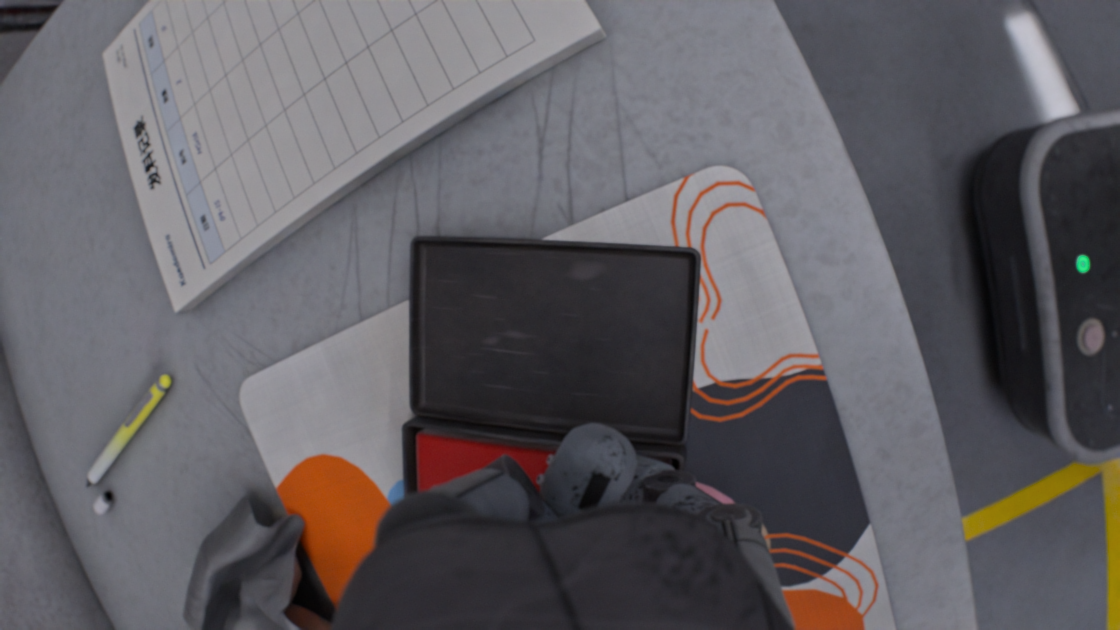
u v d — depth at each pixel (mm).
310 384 280
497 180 248
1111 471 849
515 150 245
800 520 233
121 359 319
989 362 906
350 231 267
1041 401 699
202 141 270
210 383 300
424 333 258
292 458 289
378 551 90
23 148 334
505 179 248
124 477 333
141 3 289
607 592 78
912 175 908
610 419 243
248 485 302
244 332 289
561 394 247
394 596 79
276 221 263
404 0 236
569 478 158
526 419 251
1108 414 640
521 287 246
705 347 235
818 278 223
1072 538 882
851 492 226
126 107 283
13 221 344
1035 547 906
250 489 302
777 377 229
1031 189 646
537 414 250
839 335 223
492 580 79
